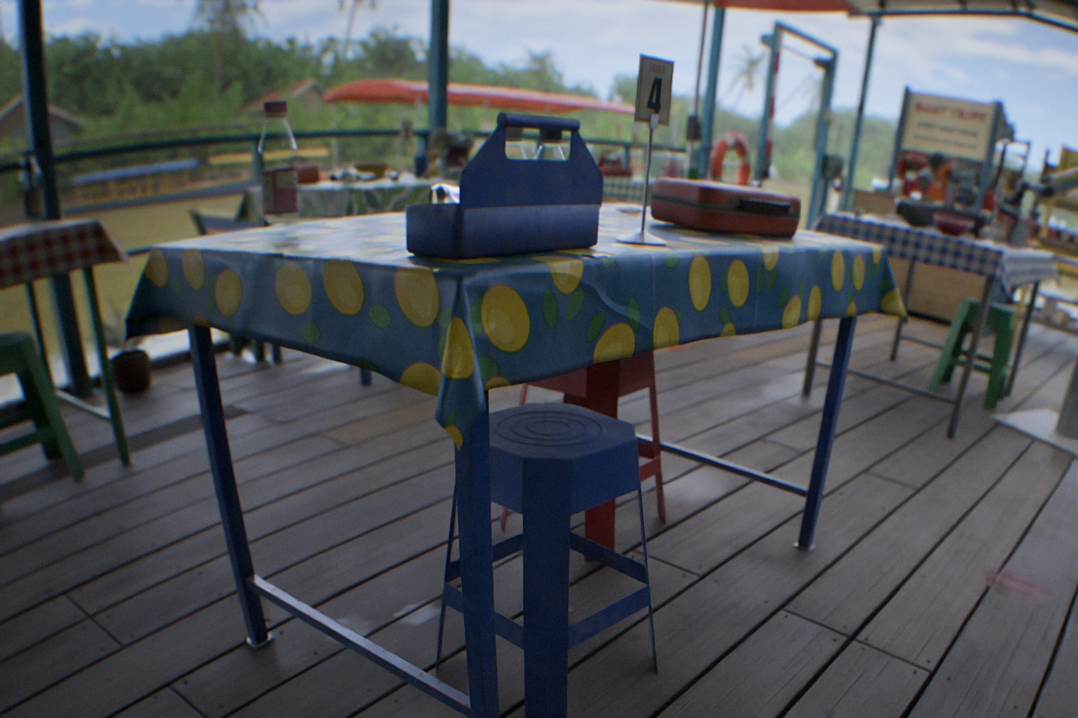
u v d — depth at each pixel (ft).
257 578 4.363
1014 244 9.479
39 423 6.581
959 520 7.401
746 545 6.376
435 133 8.732
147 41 149.515
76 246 5.348
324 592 5.229
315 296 2.635
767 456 8.128
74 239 5.303
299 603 4.187
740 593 5.716
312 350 2.762
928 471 8.373
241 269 2.810
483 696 3.480
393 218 3.927
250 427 7.767
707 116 16.775
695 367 10.887
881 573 6.230
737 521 6.720
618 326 2.995
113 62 101.606
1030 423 10.688
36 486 6.401
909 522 7.144
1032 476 8.803
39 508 6.015
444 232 2.452
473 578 3.115
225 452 3.906
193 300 3.082
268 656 4.598
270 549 5.652
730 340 12.640
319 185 8.044
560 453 3.604
